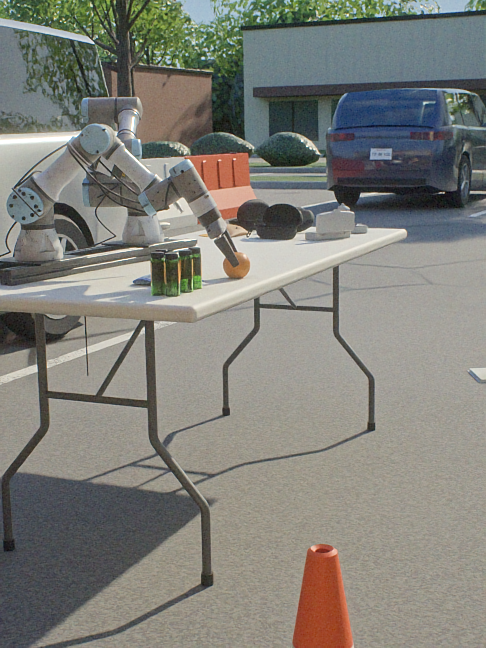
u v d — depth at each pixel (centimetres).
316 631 160.9
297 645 163.2
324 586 160.6
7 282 258.4
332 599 160.9
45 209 260.1
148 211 258.7
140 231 308.5
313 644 161.2
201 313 226.2
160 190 257.5
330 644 160.9
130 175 268.1
